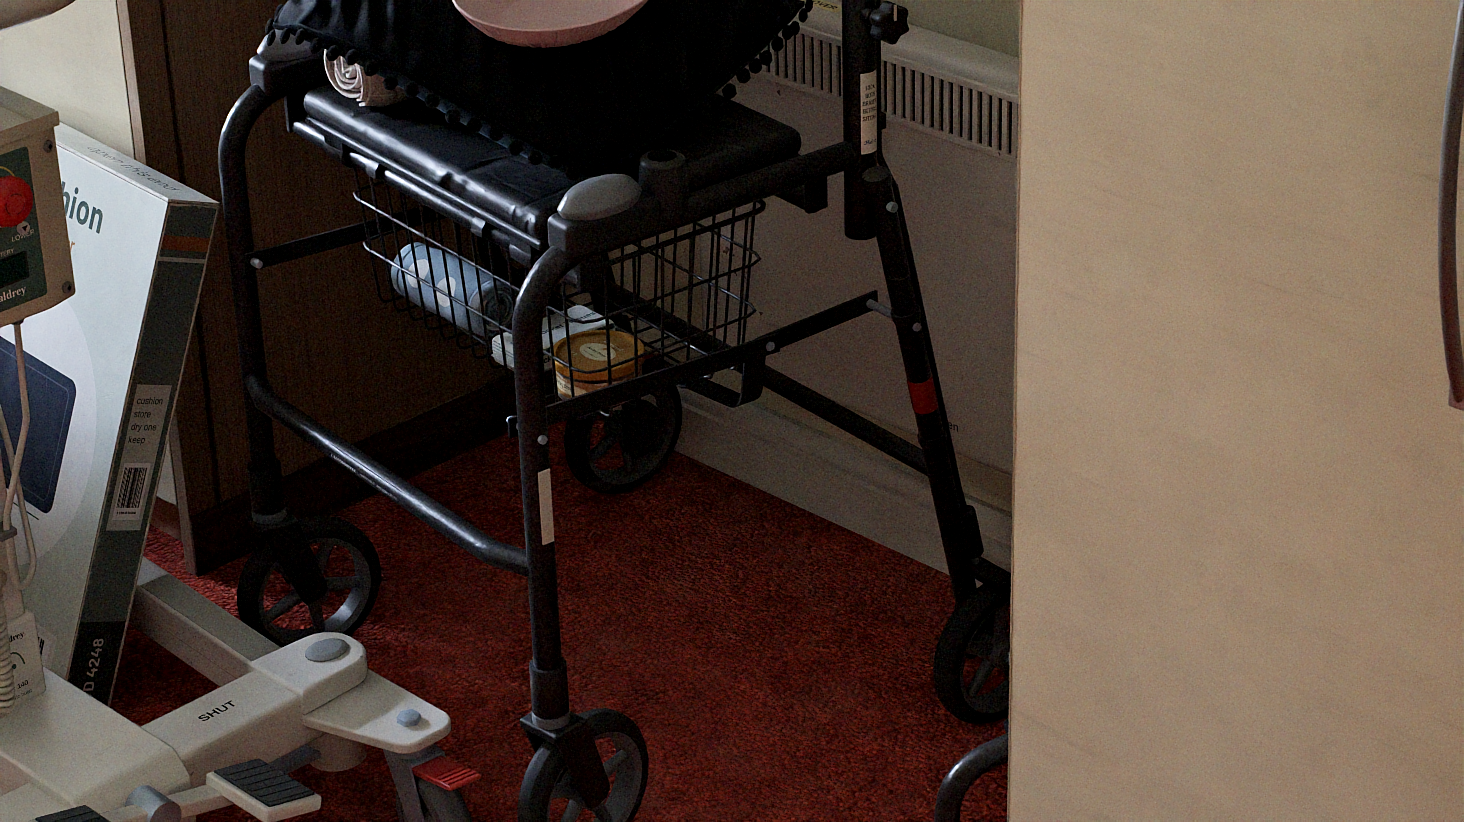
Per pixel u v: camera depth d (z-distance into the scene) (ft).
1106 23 7.310
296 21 9.152
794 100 10.356
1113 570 7.921
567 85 8.835
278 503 10.275
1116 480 7.804
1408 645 7.314
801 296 10.669
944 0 10.097
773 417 11.379
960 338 10.190
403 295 9.925
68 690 9.408
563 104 8.833
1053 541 8.039
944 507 9.791
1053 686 8.229
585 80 8.887
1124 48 7.298
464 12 8.732
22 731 9.218
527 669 10.501
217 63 10.457
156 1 10.201
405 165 9.253
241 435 11.041
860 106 9.083
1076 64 7.420
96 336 10.031
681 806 9.780
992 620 10.097
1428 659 7.285
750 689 10.357
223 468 11.029
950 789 8.728
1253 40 7.021
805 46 10.212
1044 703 8.277
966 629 9.870
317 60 9.758
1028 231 7.721
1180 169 7.305
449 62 8.916
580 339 9.412
